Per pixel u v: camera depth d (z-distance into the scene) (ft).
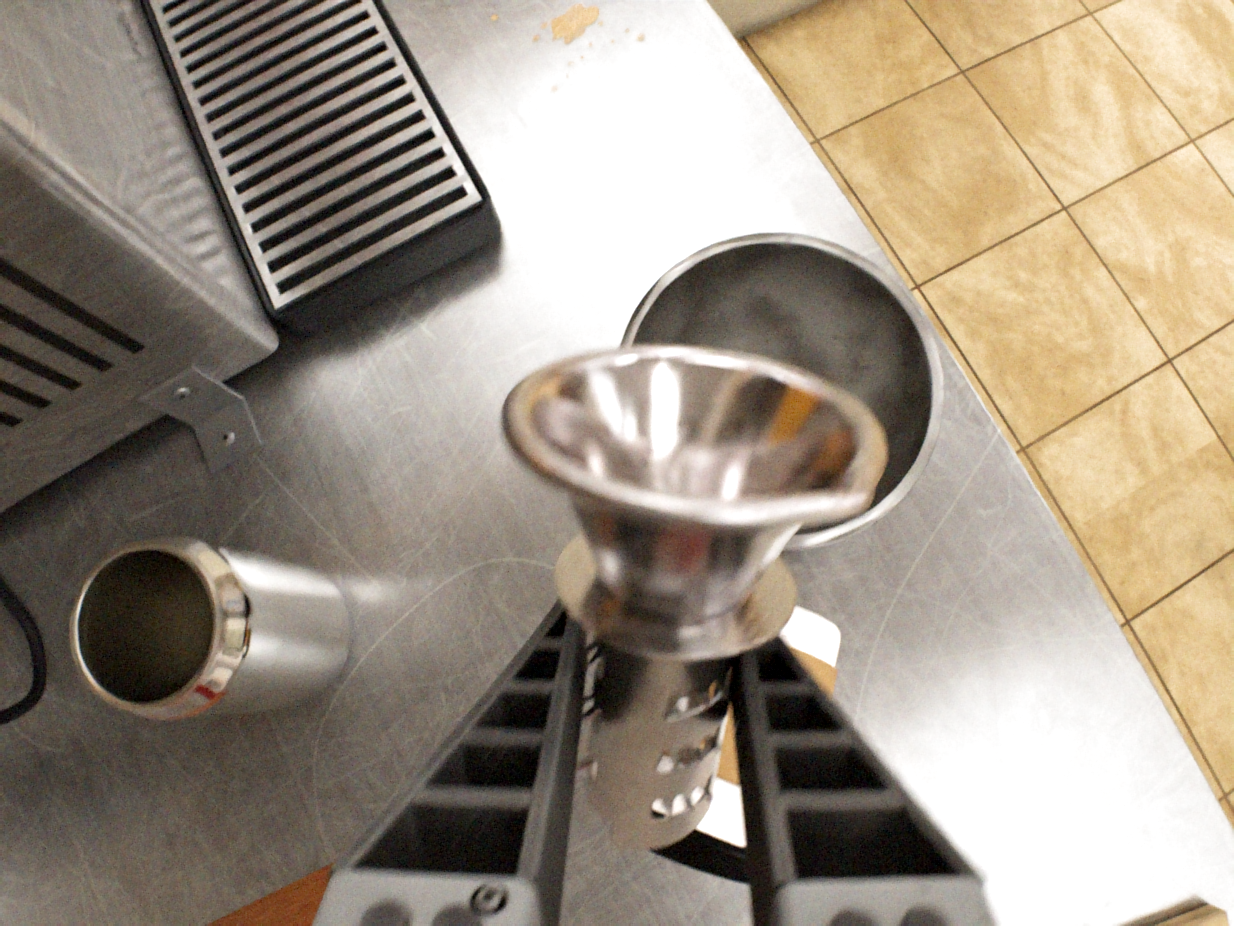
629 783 0.431
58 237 0.872
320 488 1.350
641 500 0.303
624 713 0.412
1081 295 4.444
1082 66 4.745
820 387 0.408
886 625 1.266
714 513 0.301
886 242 4.553
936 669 1.249
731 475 0.430
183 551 0.951
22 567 1.345
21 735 1.285
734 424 0.430
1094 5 4.837
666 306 1.199
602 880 1.208
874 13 4.870
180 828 1.246
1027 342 4.401
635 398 0.429
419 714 1.269
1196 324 4.382
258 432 1.371
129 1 1.374
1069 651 1.244
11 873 1.238
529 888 0.271
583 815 1.229
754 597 0.400
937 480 1.308
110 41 1.150
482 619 1.295
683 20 1.504
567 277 1.406
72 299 0.970
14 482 1.242
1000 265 4.498
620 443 0.425
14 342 0.975
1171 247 4.481
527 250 1.420
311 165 1.339
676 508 0.301
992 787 1.209
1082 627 1.251
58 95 0.857
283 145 1.466
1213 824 1.177
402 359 1.389
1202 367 4.330
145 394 1.223
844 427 0.382
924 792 1.213
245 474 1.361
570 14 1.518
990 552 1.282
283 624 1.041
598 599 0.390
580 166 1.449
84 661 0.910
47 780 1.268
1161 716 1.216
